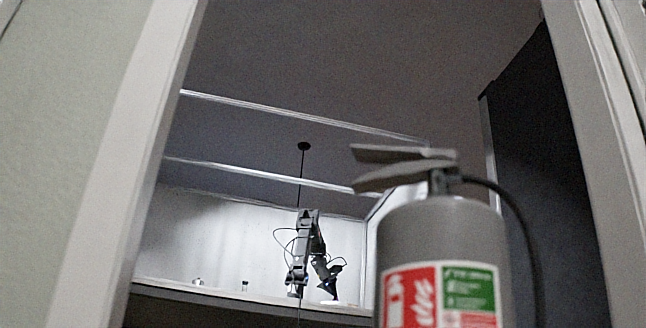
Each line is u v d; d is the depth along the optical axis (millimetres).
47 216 645
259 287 2744
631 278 936
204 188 5329
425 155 818
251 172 2690
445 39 3279
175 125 4333
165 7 861
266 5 3118
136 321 2244
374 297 703
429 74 3590
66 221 650
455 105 3876
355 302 2849
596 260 1347
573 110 1229
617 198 1022
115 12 846
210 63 3618
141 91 764
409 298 635
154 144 759
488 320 606
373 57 3477
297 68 3622
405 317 626
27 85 730
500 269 657
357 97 3870
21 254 610
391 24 3200
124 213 664
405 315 627
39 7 807
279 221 2971
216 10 3169
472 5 3008
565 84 1280
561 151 1607
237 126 4298
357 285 2904
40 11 804
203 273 2707
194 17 919
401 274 659
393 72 3598
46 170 675
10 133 685
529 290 1634
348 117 4099
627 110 1089
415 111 3976
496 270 650
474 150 4400
